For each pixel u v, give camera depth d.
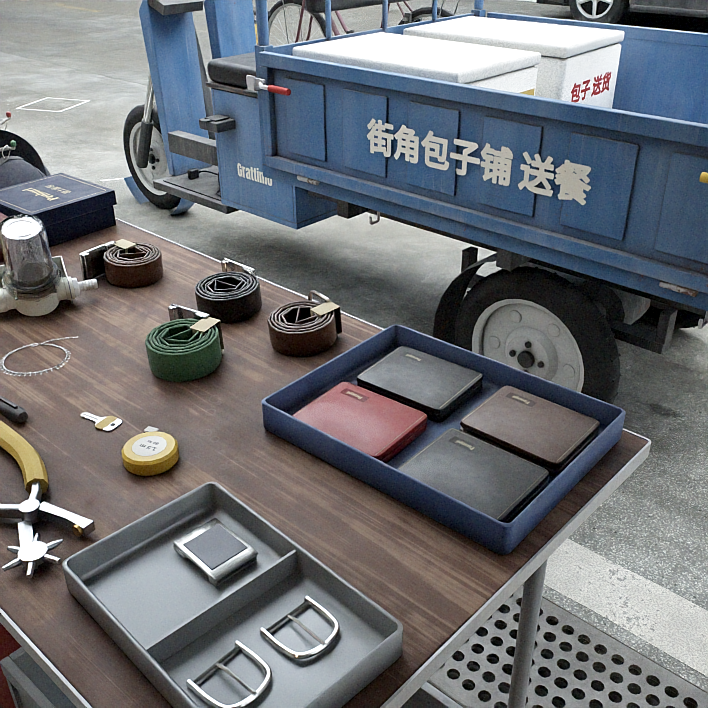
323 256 3.093
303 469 0.790
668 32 2.337
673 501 1.840
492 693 1.403
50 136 4.654
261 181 2.540
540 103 1.573
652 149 1.474
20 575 0.669
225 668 0.574
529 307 1.916
